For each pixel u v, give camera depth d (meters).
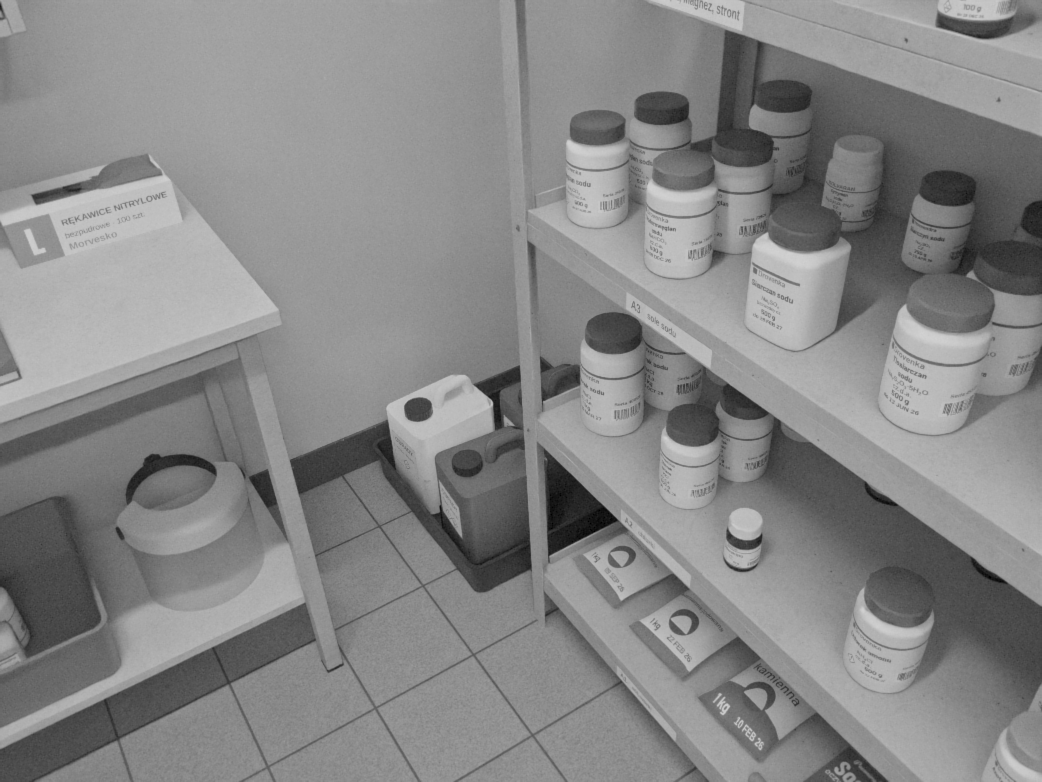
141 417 1.809
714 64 1.437
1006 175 1.095
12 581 1.695
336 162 1.763
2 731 1.454
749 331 1.043
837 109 1.269
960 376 0.847
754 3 0.791
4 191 1.431
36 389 1.140
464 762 1.576
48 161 1.494
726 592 1.212
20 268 1.382
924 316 0.832
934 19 0.738
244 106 1.618
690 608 1.579
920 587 1.035
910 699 1.077
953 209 1.069
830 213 0.969
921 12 0.754
